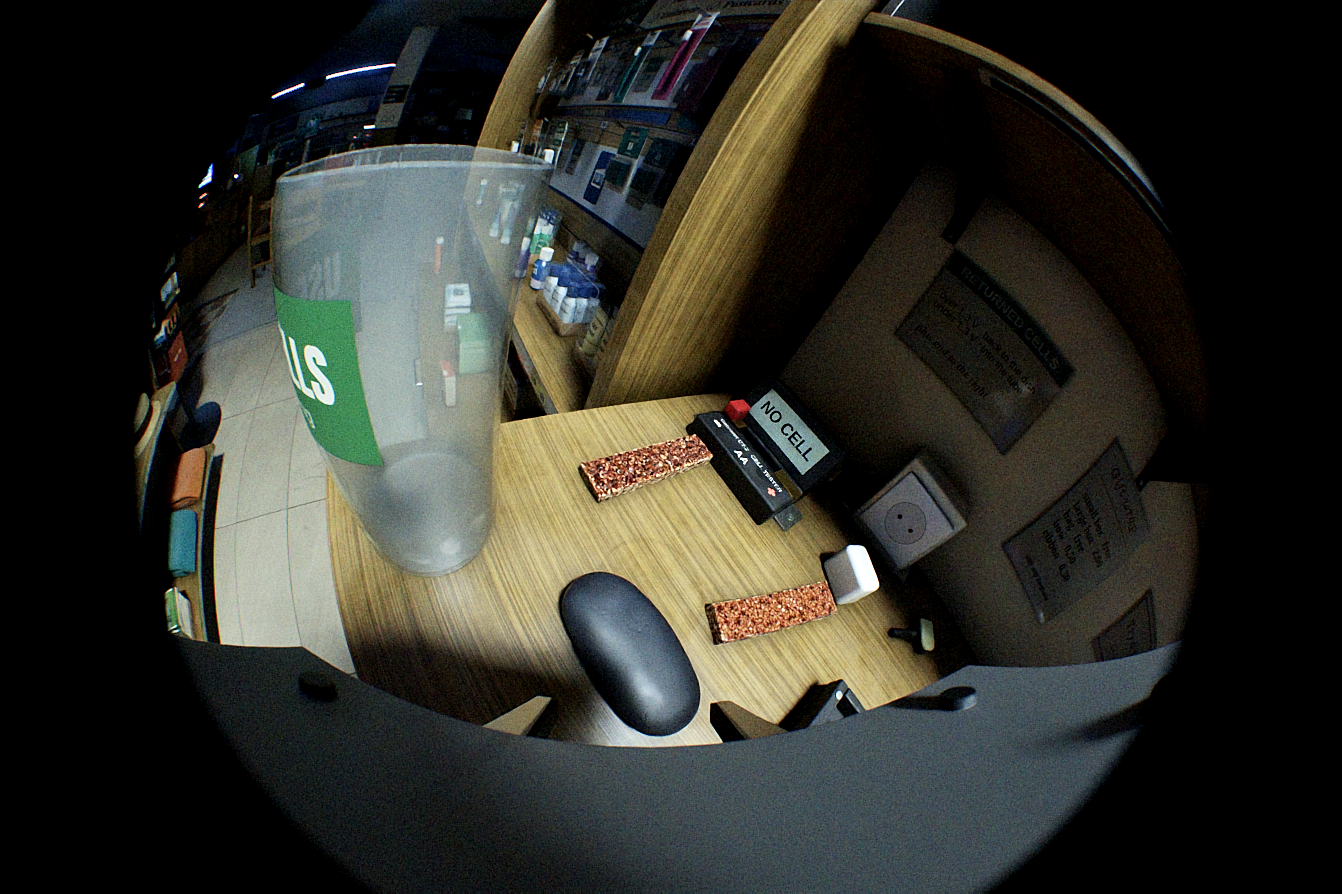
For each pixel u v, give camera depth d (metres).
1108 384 0.143
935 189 0.250
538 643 0.163
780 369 0.531
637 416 0.332
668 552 0.244
